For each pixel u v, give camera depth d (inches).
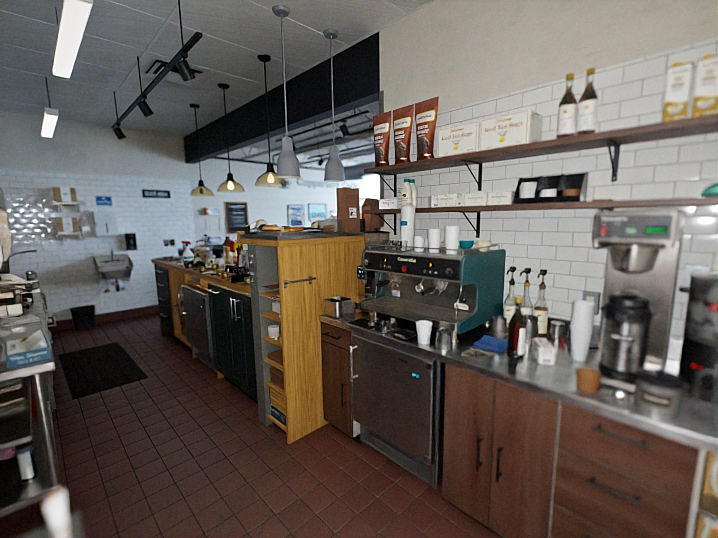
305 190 304.95
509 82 78.45
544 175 75.51
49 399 101.89
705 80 50.37
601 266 69.89
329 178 107.98
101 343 176.58
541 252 77.78
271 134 157.87
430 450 73.47
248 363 111.85
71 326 201.26
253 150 267.74
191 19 96.22
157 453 92.52
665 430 43.84
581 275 72.62
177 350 165.52
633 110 63.46
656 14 59.78
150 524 70.94
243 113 168.86
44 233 189.11
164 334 188.41
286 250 88.58
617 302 53.26
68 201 190.42
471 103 85.41
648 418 45.31
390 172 100.01
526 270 76.68
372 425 86.04
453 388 66.96
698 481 43.14
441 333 69.24
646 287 58.19
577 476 52.57
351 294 106.40
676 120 52.21
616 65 64.45
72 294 200.11
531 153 72.49
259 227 103.57
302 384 96.62
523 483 58.94
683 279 61.26
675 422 44.36
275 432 100.89
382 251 84.86
